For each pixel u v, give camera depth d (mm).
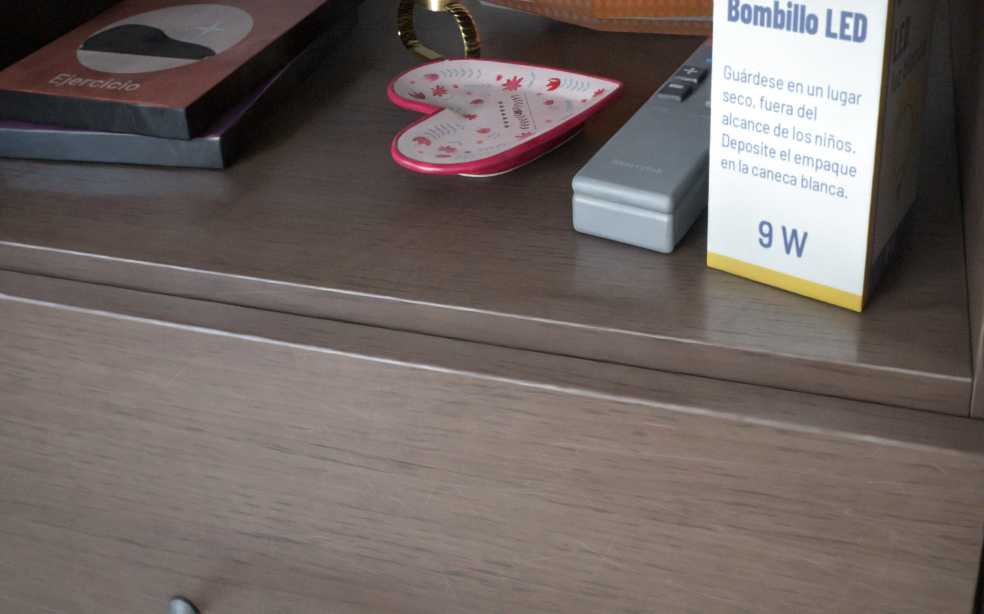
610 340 395
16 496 521
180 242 472
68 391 480
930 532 358
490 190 488
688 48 606
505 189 487
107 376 467
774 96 380
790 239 395
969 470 345
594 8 615
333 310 435
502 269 432
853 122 365
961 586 361
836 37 359
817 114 372
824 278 392
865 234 376
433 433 416
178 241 473
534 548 420
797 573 382
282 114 578
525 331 407
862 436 354
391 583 454
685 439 377
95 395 475
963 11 521
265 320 439
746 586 392
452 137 510
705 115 478
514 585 431
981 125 396
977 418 358
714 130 399
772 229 398
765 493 374
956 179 461
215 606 500
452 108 537
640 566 405
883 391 366
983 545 374
